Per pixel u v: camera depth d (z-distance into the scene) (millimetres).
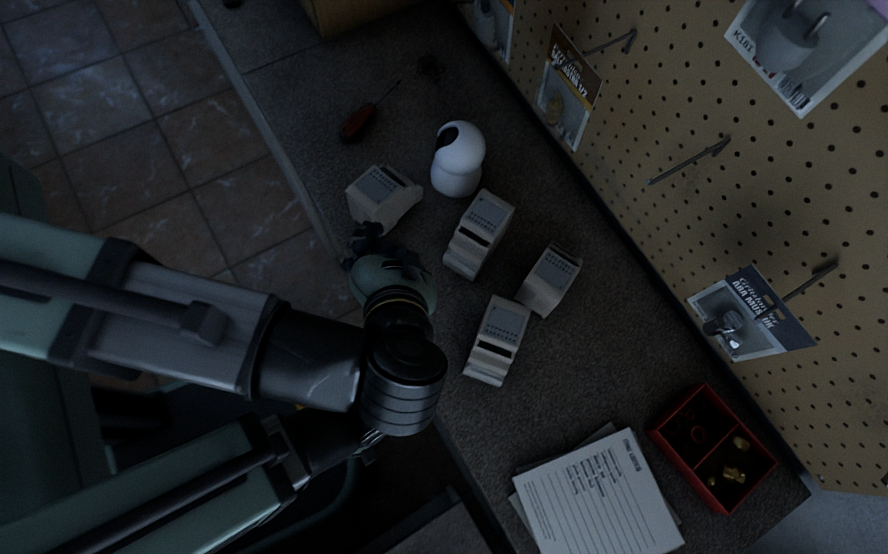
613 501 609
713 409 667
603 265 728
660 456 647
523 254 724
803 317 520
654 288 723
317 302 1597
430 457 1474
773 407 634
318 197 729
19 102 1747
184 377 316
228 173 1722
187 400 1226
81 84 1789
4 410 423
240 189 1704
